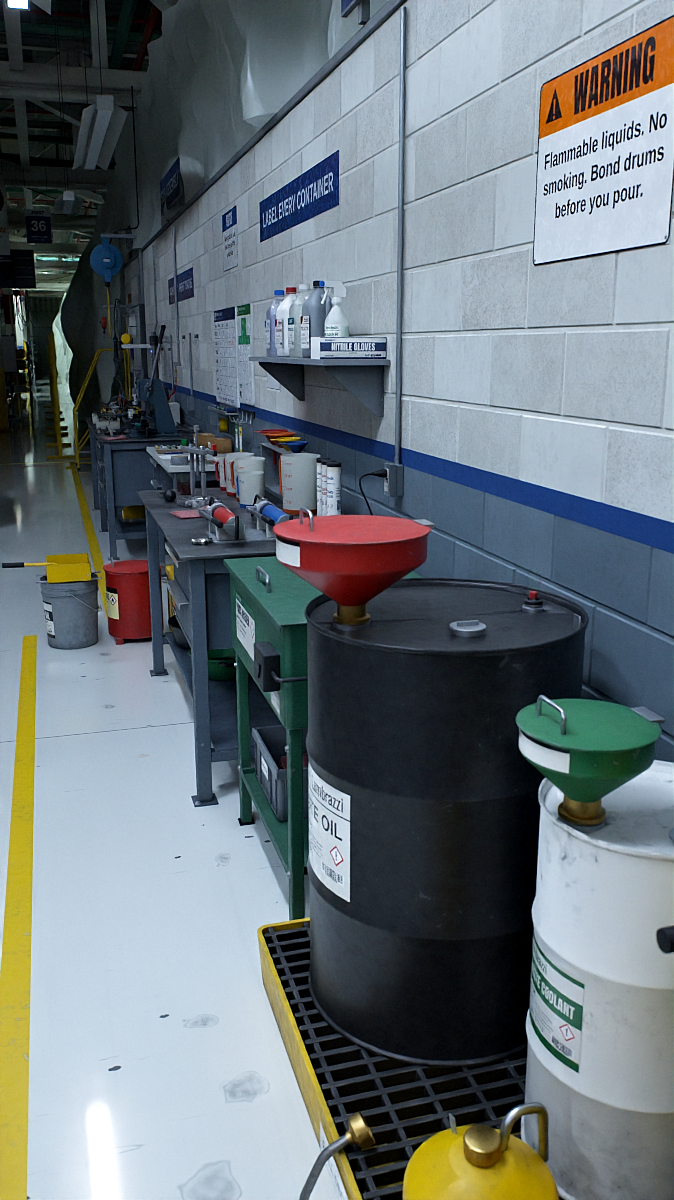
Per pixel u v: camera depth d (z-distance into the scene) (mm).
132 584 5271
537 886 1691
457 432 2907
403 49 3060
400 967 1964
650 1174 1612
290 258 4659
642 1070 1566
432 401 3083
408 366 3253
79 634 5262
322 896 2069
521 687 1828
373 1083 1970
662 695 1995
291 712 2489
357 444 3850
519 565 2573
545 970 1657
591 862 1529
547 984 1655
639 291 1975
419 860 1895
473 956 1942
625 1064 1571
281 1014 2246
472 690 1804
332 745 1958
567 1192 1684
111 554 7492
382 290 3447
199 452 4137
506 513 2625
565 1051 1633
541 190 2321
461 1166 1476
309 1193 1785
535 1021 1712
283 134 4623
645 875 1487
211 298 6864
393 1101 1938
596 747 1468
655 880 1485
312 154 4176
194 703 3398
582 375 2206
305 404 4580
